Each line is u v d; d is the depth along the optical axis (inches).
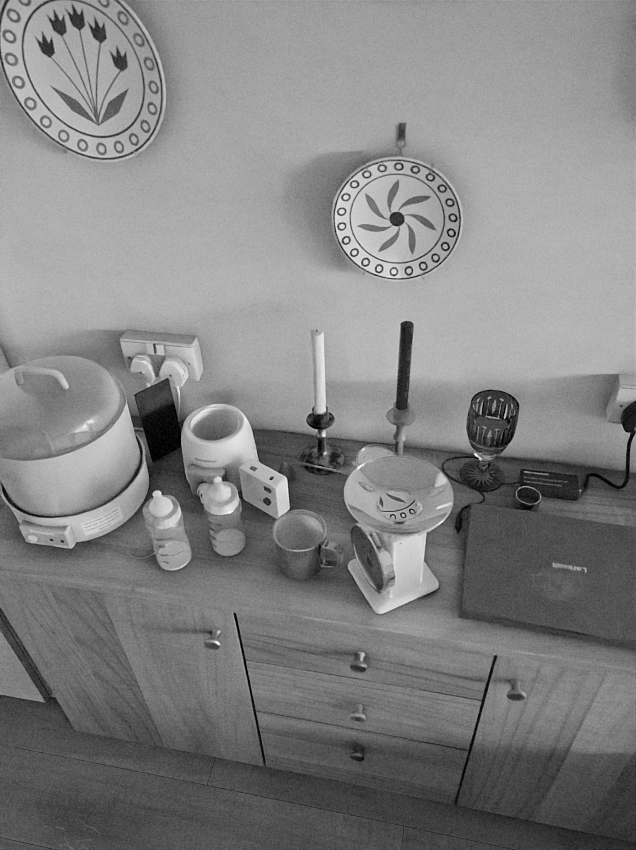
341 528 47.91
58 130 41.35
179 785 65.56
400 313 46.12
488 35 34.40
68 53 38.53
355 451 53.62
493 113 36.73
